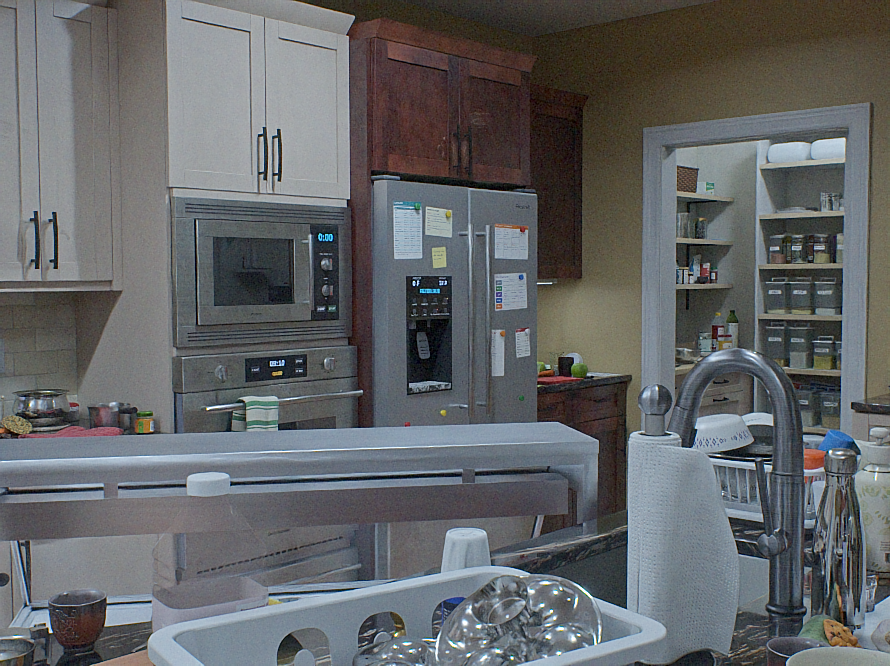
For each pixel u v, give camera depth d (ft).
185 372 11.013
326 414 12.486
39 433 11.105
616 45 17.455
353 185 12.796
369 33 12.594
